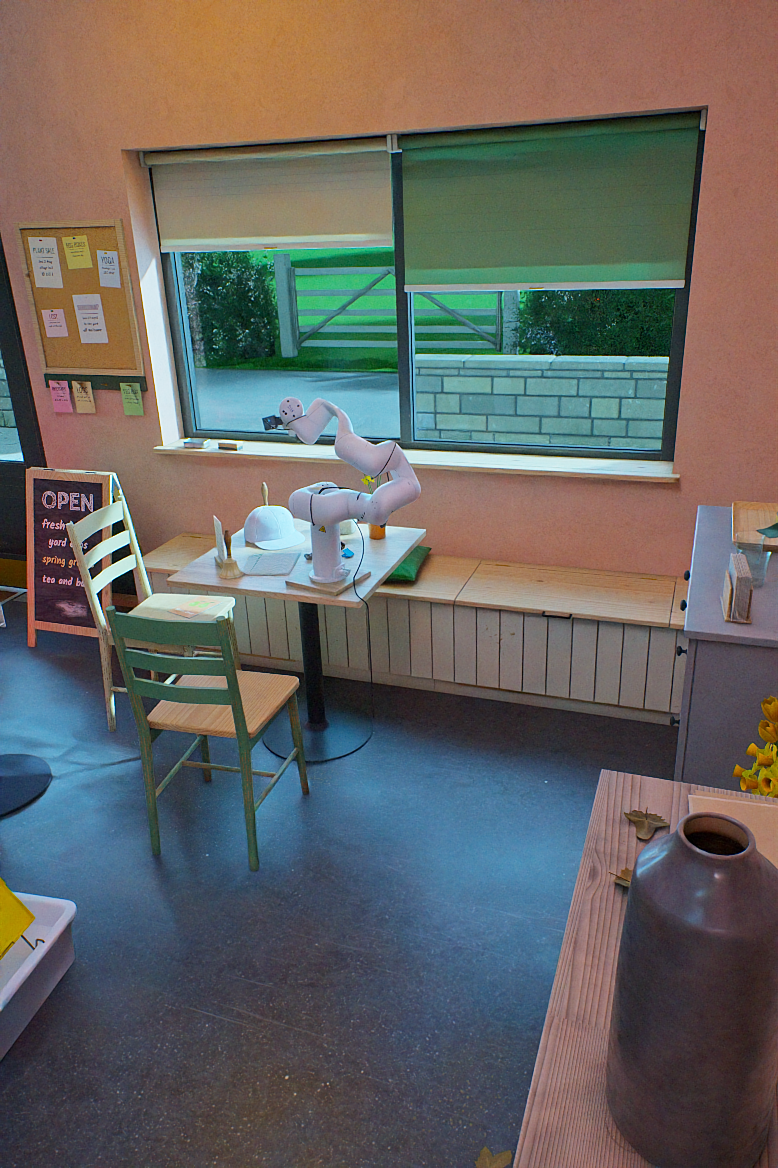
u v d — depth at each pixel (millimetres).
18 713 3636
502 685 3520
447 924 2468
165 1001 2265
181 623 2380
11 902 2231
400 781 3095
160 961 2387
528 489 3632
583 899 1321
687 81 2928
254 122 3451
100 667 3986
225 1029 2180
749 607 2109
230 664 2418
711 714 2167
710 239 3073
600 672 3352
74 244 3899
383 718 3487
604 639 3295
